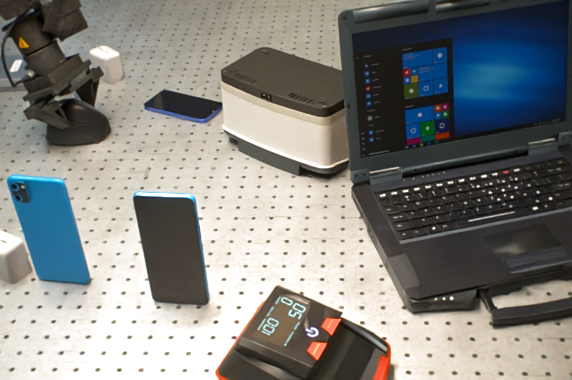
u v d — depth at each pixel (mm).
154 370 927
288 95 1181
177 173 1249
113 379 919
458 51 1115
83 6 1807
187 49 1601
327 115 1153
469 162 1181
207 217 1154
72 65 1297
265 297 1014
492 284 980
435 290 973
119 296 1031
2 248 1038
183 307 1008
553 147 1199
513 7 1107
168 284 995
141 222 947
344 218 1140
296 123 1182
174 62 1558
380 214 1099
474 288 978
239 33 1648
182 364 932
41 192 971
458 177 1163
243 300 1012
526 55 1139
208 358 937
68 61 1291
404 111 1130
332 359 862
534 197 1111
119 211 1178
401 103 1125
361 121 1122
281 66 1260
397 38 1090
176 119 1383
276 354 832
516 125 1175
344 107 1173
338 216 1139
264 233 1118
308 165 1203
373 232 1071
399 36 1089
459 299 965
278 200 1178
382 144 1141
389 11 1072
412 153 1154
